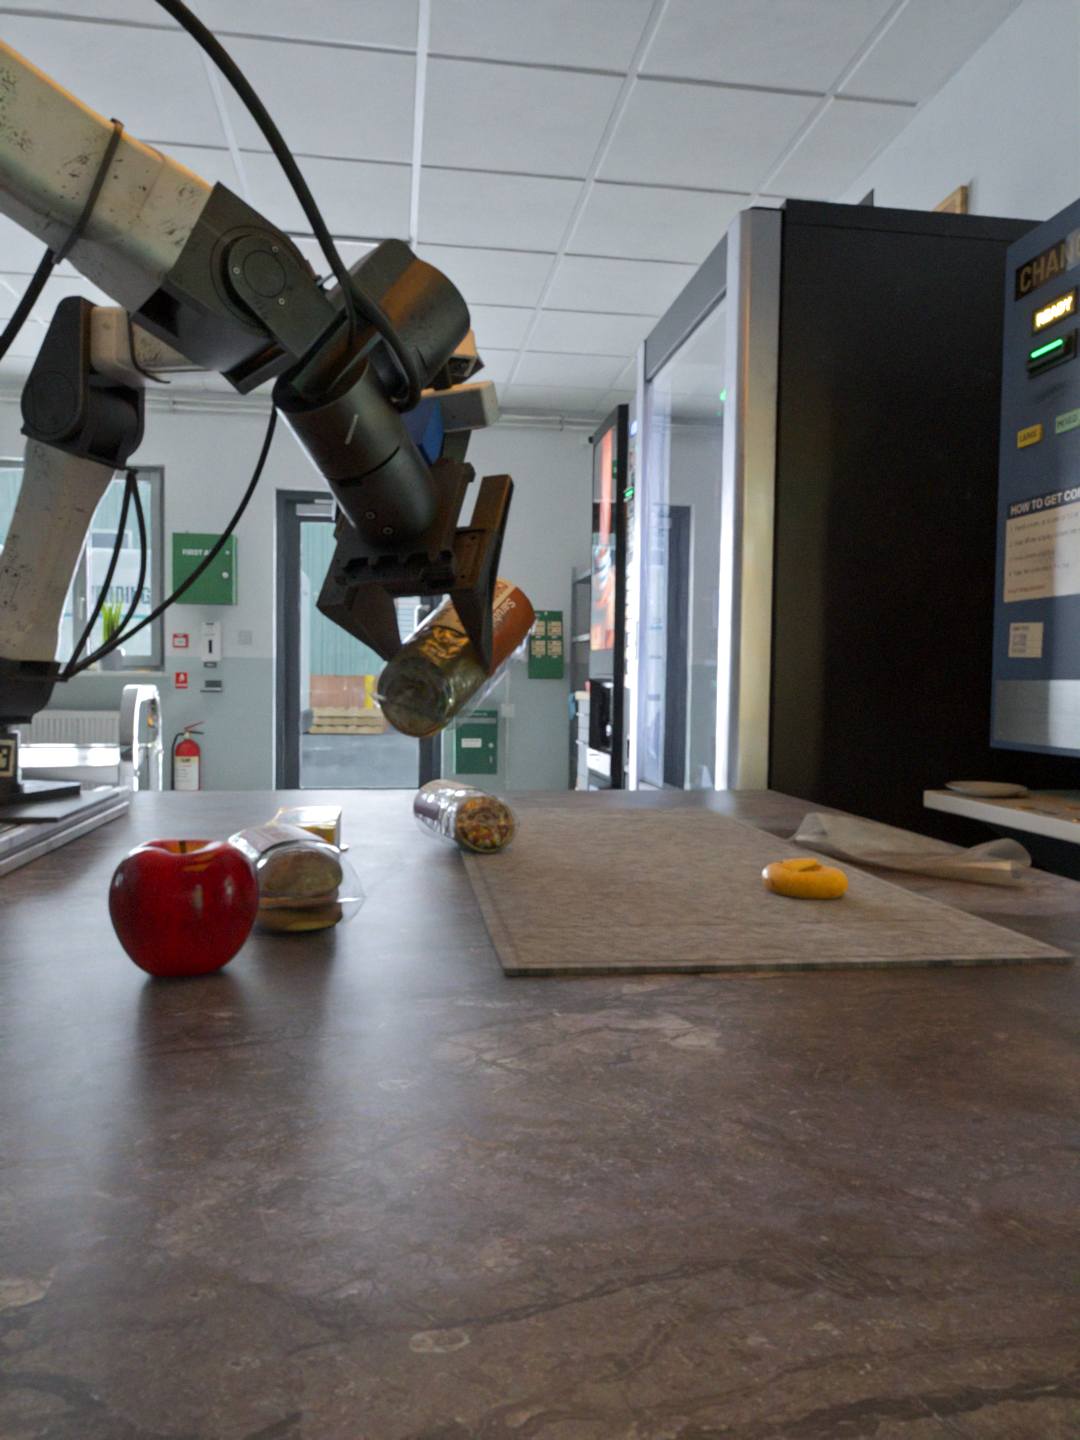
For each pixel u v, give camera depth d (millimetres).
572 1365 232
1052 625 1399
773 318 1758
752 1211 301
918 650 1825
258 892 542
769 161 3271
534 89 2890
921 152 2963
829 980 536
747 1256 277
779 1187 315
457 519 597
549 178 3404
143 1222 290
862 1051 433
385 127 3100
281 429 6092
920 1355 237
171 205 452
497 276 4236
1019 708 1469
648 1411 218
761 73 2799
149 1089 383
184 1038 438
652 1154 336
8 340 541
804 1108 374
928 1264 275
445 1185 314
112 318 854
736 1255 278
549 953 567
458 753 6211
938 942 603
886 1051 434
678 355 2187
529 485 6324
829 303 1771
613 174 3368
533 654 6315
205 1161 327
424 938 611
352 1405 218
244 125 3100
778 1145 344
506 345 5112
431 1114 365
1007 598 1501
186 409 5962
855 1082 399
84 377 851
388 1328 244
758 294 1752
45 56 2766
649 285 4311
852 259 1774
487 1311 252
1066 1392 226
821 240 1764
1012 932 630
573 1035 448
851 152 3209
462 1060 417
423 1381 226
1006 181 2551
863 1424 215
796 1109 373
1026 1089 395
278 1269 268
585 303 4526
